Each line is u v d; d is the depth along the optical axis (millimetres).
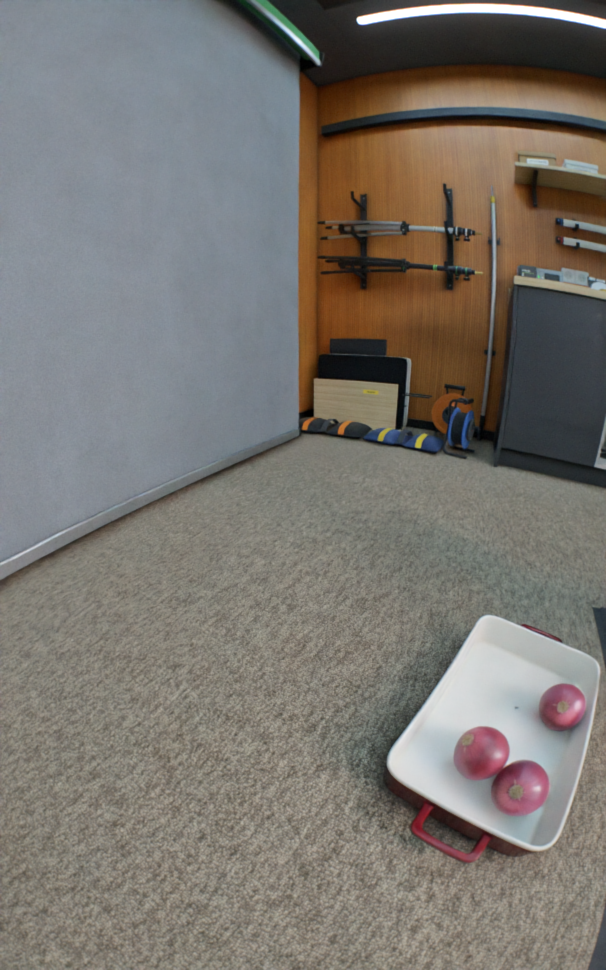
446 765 356
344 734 423
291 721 444
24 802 246
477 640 559
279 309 1419
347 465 1487
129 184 641
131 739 388
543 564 783
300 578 770
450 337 1883
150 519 1021
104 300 734
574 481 1356
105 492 896
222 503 1132
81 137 448
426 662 540
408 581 754
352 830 290
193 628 616
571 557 801
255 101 832
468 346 1849
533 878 181
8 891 116
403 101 1259
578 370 1150
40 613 600
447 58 886
